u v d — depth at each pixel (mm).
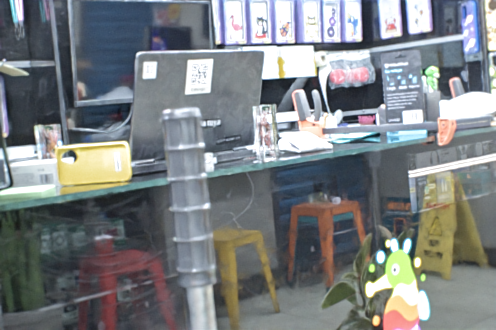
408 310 1787
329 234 1616
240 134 1624
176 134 859
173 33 2664
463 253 1933
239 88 1585
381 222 1727
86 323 1245
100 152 1353
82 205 1241
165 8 2634
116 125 2616
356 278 1671
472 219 1960
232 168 1430
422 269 1823
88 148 1357
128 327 1296
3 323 1154
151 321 1326
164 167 1502
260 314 1489
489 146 2333
